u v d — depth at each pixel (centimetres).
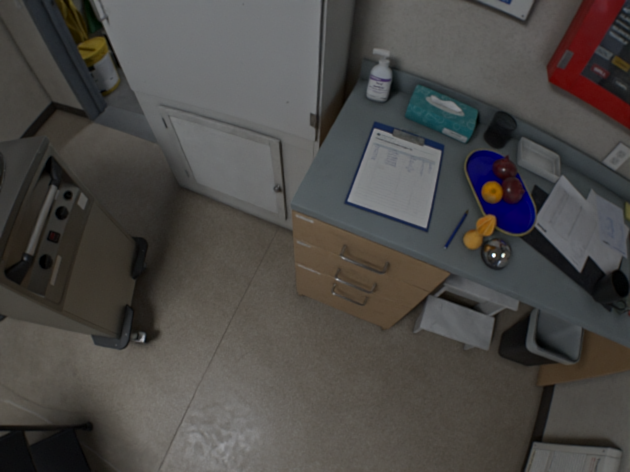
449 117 96.2
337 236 94.4
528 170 97.1
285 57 86.7
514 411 144.2
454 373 154.2
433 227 87.0
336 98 113.9
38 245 89.4
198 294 169.8
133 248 150.0
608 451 77.3
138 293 168.7
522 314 167.0
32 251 78.6
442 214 88.7
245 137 127.0
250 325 163.9
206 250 180.5
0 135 188.7
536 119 93.6
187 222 187.5
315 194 90.4
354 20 94.1
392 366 156.2
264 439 140.4
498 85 91.1
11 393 137.7
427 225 86.7
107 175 201.9
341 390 151.2
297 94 97.7
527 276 81.3
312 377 153.8
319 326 164.5
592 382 112.6
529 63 79.3
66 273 99.6
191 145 149.1
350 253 100.1
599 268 81.9
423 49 93.2
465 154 98.3
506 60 82.6
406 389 151.3
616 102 65.5
